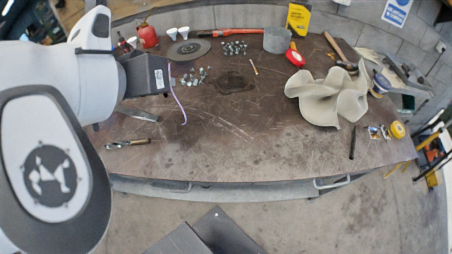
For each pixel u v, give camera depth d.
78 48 0.081
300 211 1.000
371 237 0.777
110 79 0.124
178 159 0.336
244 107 0.407
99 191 0.069
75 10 0.447
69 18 0.469
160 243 0.360
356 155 0.315
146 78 0.155
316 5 0.549
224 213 1.021
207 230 0.956
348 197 1.004
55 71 0.069
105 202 0.073
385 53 0.617
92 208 0.060
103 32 0.113
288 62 0.513
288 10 0.540
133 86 0.162
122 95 0.163
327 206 0.993
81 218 0.051
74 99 0.090
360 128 0.355
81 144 0.066
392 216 0.820
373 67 0.588
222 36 0.623
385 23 0.511
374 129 0.347
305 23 0.550
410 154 0.291
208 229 0.960
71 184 0.053
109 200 0.080
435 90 0.774
